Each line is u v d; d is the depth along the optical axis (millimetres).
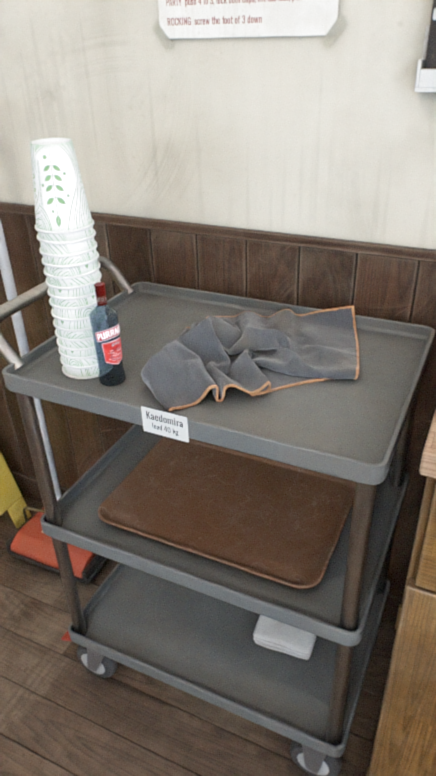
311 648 1170
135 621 1254
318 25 883
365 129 931
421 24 834
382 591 1293
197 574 969
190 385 853
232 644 1201
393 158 934
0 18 1105
